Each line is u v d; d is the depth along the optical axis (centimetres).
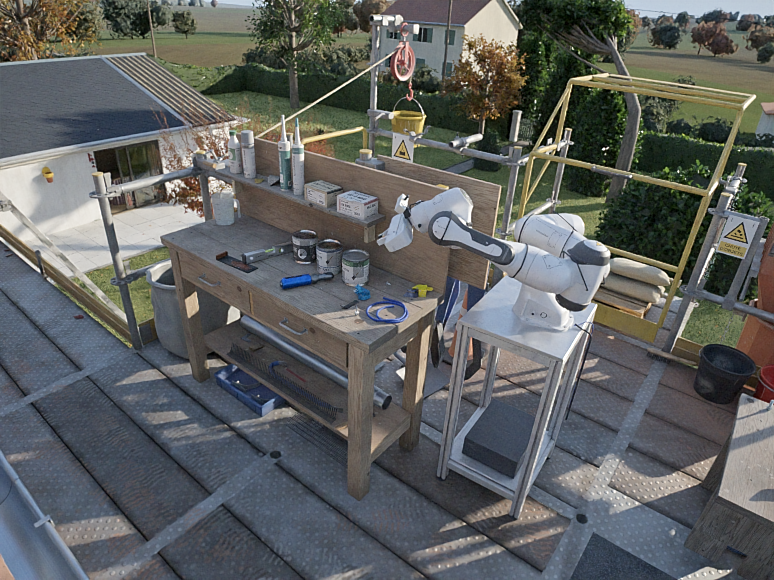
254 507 207.2
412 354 212.3
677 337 333.7
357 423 191.3
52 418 243.8
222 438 239.5
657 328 316.0
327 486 218.5
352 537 197.5
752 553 180.0
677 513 211.8
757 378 286.3
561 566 189.6
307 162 219.0
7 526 126.9
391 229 160.7
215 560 185.8
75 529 192.6
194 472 221.1
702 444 248.2
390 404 231.3
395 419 223.0
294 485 218.1
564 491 221.0
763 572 179.7
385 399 231.1
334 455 234.0
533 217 168.0
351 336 171.6
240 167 241.2
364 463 203.7
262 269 210.6
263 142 232.6
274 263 215.9
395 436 222.2
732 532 182.3
